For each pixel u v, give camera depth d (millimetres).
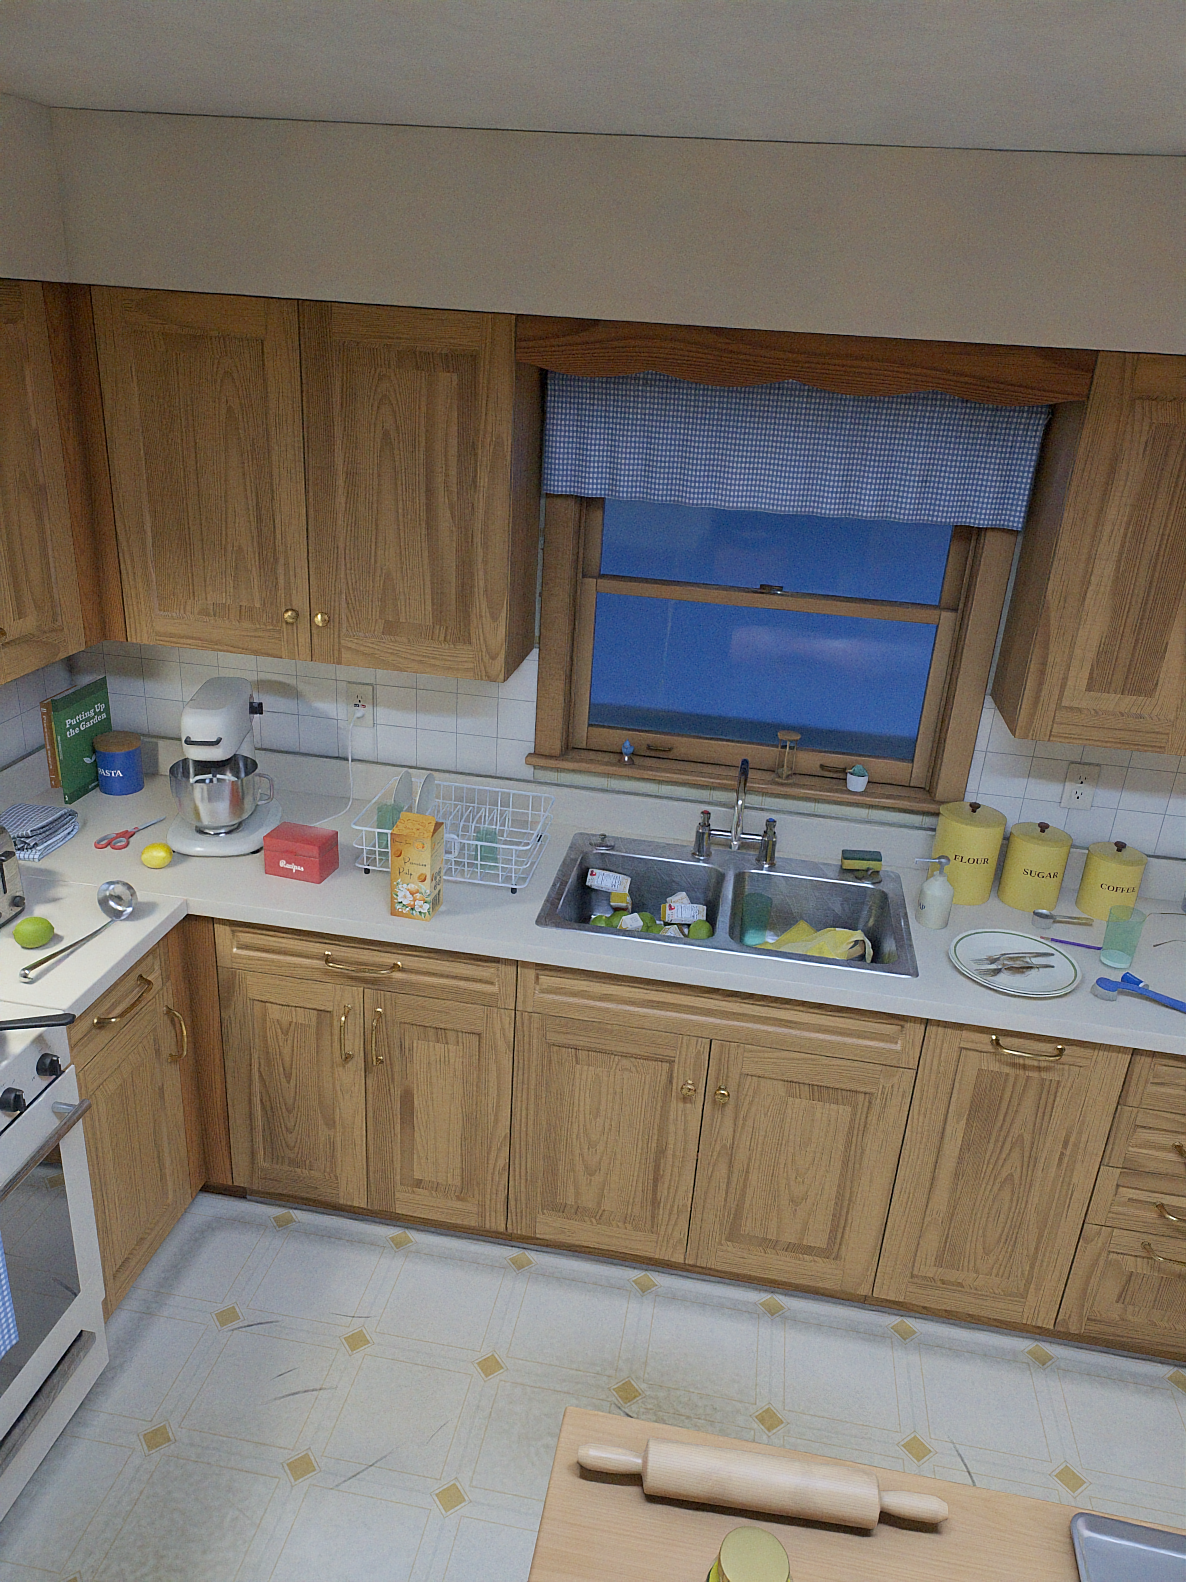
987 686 2666
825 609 2726
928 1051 2339
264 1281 2664
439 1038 2540
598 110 1850
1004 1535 1294
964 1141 2406
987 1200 2452
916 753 2820
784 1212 2555
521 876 2659
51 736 2916
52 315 2329
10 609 2307
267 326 2322
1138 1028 2218
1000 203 2007
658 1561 1242
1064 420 2283
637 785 2909
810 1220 2551
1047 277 2037
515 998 2466
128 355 2394
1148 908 2703
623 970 2354
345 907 2471
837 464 2458
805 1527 1287
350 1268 2714
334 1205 2862
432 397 2321
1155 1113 2305
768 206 2068
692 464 2509
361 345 2310
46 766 2945
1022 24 1214
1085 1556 1277
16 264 2168
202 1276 2667
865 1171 2476
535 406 2504
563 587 2731
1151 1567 1271
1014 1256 2494
